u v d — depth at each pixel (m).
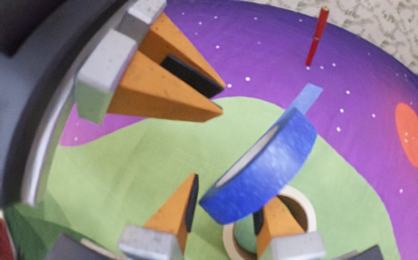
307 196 0.179
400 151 0.161
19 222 0.174
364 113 0.218
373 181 0.159
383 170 0.160
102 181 0.227
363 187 0.161
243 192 0.059
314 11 0.374
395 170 0.150
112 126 0.278
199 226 0.182
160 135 0.255
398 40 0.227
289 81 0.274
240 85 0.283
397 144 0.170
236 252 0.125
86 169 0.240
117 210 0.201
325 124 0.224
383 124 0.197
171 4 0.524
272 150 0.059
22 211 0.193
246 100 0.266
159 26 0.058
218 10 0.442
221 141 0.237
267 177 0.057
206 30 0.386
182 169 0.224
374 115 0.211
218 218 0.070
